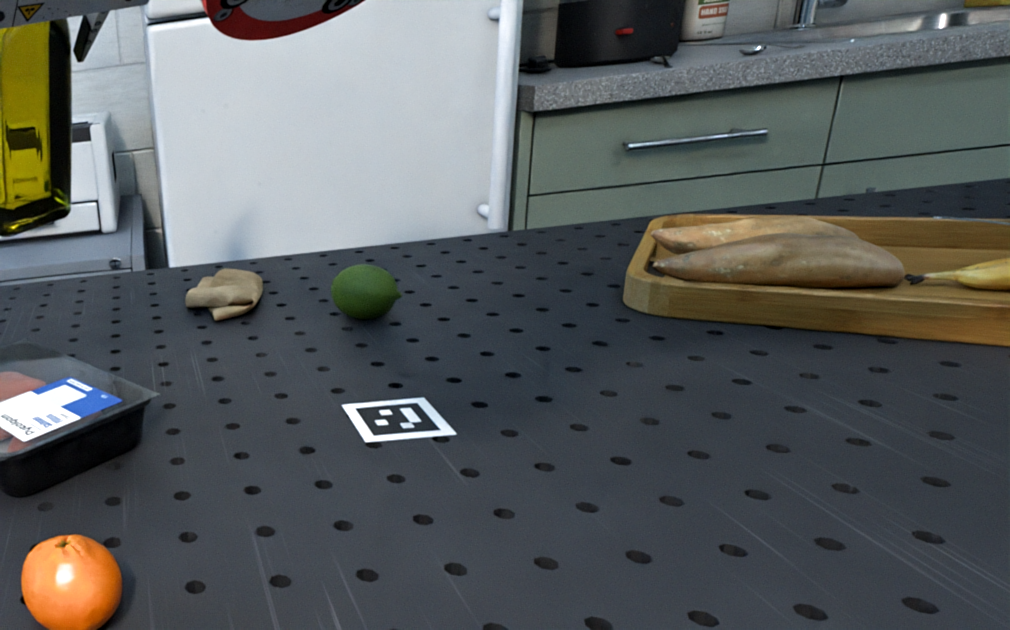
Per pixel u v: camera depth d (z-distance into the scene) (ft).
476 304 2.762
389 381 2.256
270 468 1.882
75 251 4.504
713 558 1.396
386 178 3.991
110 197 4.762
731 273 2.523
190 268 3.707
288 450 1.953
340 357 2.467
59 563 1.373
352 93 3.851
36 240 4.928
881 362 1.996
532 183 4.160
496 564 1.453
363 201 4.043
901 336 2.106
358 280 2.669
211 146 3.996
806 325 2.224
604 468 1.704
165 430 2.142
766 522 1.469
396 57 3.775
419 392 2.165
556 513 1.575
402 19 3.712
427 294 2.928
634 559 1.448
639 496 1.594
